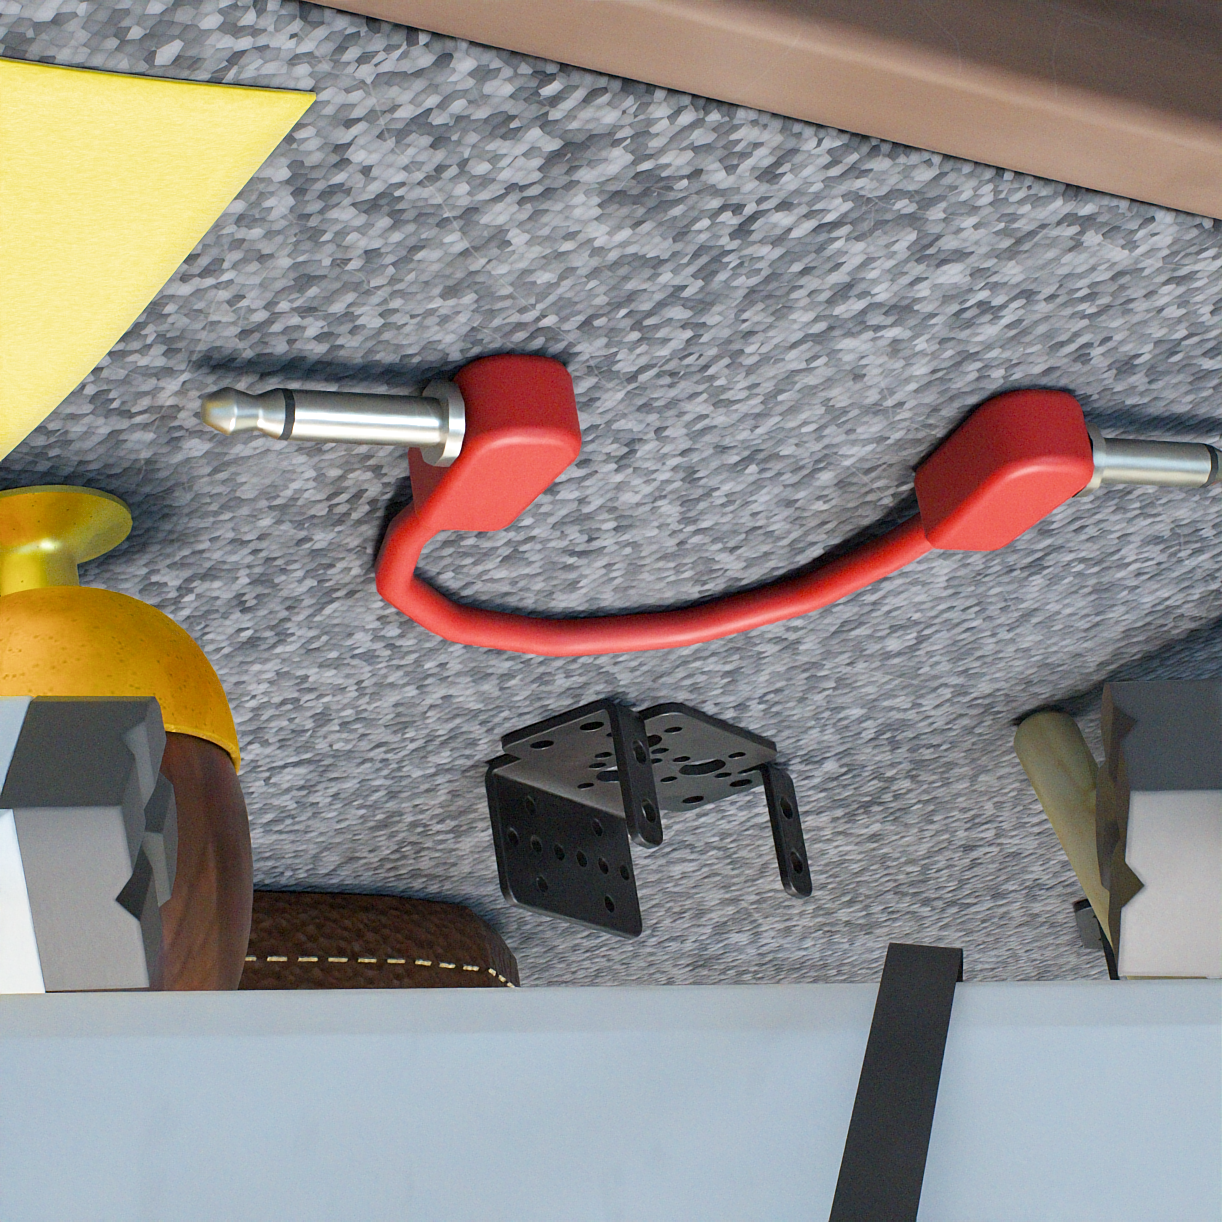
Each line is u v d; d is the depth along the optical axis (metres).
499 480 0.376
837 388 0.395
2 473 0.381
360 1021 0.190
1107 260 0.373
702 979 0.664
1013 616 0.484
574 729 0.495
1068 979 0.716
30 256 0.331
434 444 0.371
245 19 0.297
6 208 0.321
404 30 0.305
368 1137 0.181
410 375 0.373
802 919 0.631
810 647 0.483
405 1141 0.181
